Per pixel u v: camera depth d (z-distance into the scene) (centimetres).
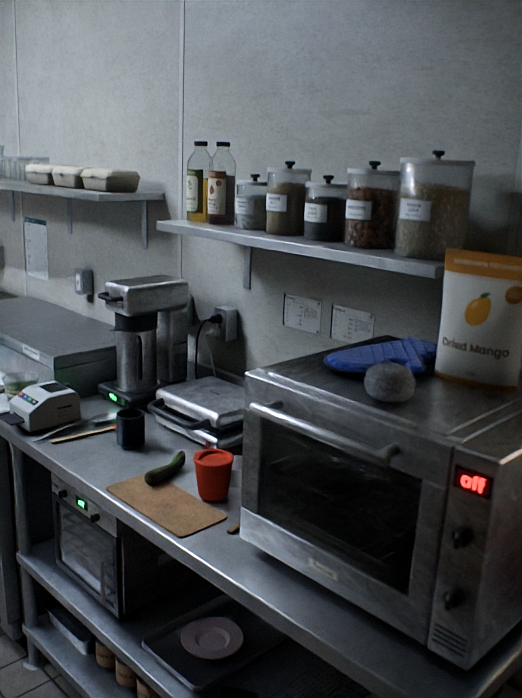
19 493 213.2
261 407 124.2
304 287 204.1
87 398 229.3
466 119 158.8
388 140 174.9
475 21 152.9
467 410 117.8
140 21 238.0
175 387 207.5
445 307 130.7
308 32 187.0
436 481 106.6
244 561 141.6
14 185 267.7
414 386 129.2
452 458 104.7
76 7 264.8
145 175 250.5
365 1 172.4
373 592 119.9
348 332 194.8
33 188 256.9
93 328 258.1
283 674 173.5
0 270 352.7
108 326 262.3
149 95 241.2
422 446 107.4
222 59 212.4
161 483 172.5
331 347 200.5
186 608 197.6
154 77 237.6
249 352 226.2
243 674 172.9
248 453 137.7
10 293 341.6
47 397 199.7
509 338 124.4
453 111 160.8
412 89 167.4
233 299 227.4
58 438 197.1
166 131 237.7
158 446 194.8
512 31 147.4
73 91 275.9
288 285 208.6
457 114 160.2
